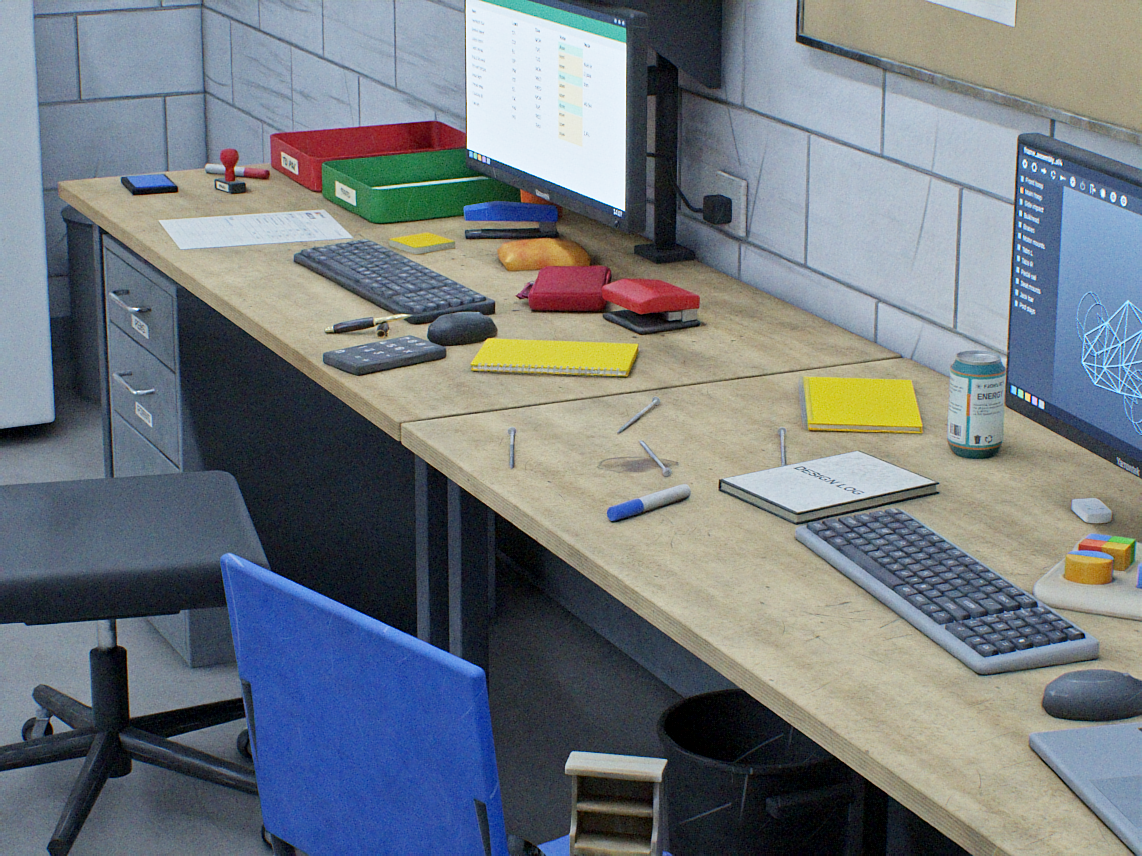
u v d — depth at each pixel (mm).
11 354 5925
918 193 3827
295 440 4753
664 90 4352
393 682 2500
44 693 4402
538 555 5156
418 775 2519
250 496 4745
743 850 3707
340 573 4855
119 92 6528
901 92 3834
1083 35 3417
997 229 3663
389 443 4829
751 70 4208
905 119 3834
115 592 3887
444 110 5325
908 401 3656
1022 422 3601
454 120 5269
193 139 6634
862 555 3057
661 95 4366
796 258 4154
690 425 3586
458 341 3946
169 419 4714
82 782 4036
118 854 4095
